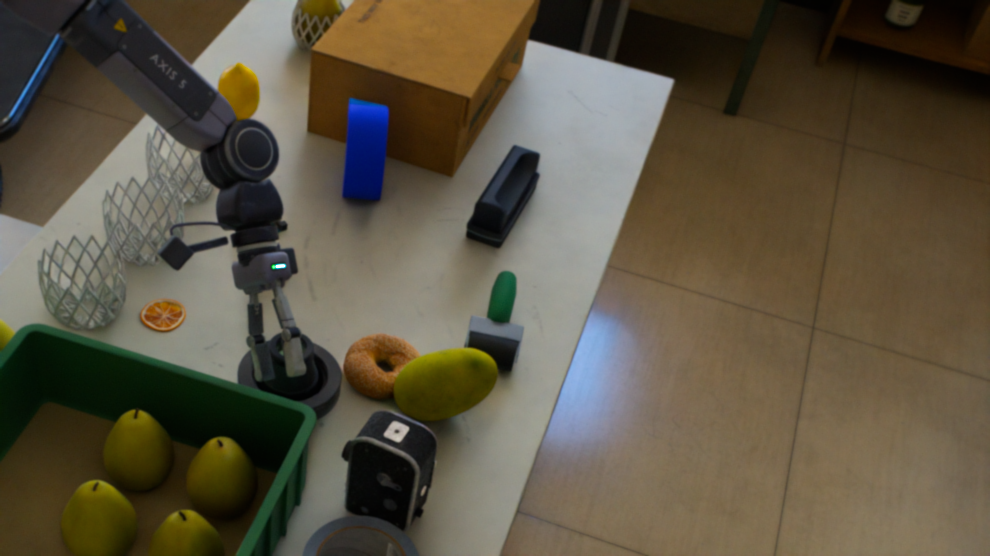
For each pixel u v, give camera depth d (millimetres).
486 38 1526
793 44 3468
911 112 3278
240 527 1124
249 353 1230
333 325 1328
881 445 2424
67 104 2957
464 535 1150
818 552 2226
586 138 1613
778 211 2922
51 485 1137
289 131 1564
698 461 2351
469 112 1456
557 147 1593
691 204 2910
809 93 3297
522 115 1636
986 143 3208
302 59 1681
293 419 1108
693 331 2603
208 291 1346
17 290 1320
